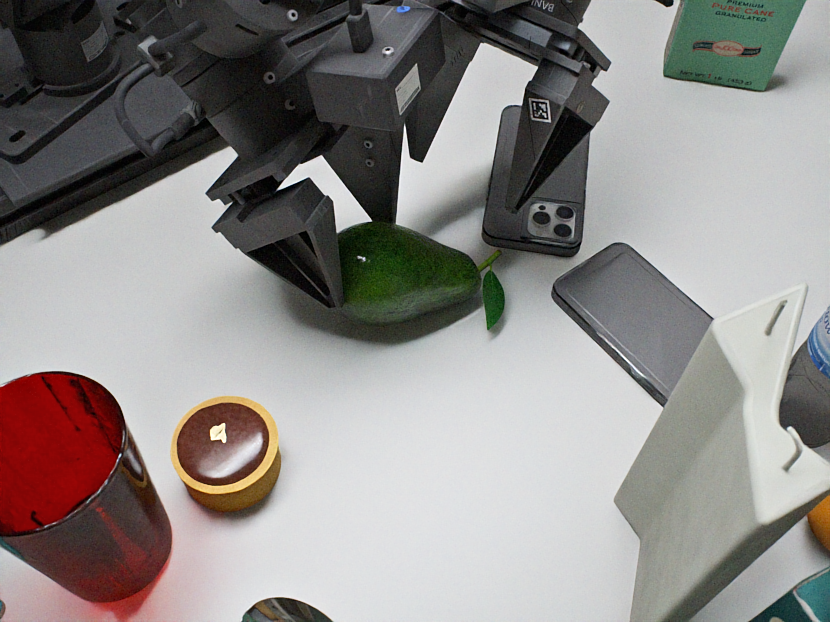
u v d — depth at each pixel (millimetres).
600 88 717
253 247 475
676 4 791
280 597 442
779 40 675
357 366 549
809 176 660
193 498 493
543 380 545
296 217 438
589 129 500
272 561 472
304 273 501
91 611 454
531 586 467
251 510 489
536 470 508
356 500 494
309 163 658
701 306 583
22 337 557
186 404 530
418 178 650
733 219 631
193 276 590
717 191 648
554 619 456
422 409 531
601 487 502
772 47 681
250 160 468
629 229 624
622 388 543
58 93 611
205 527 483
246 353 553
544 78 451
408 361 552
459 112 696
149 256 600
